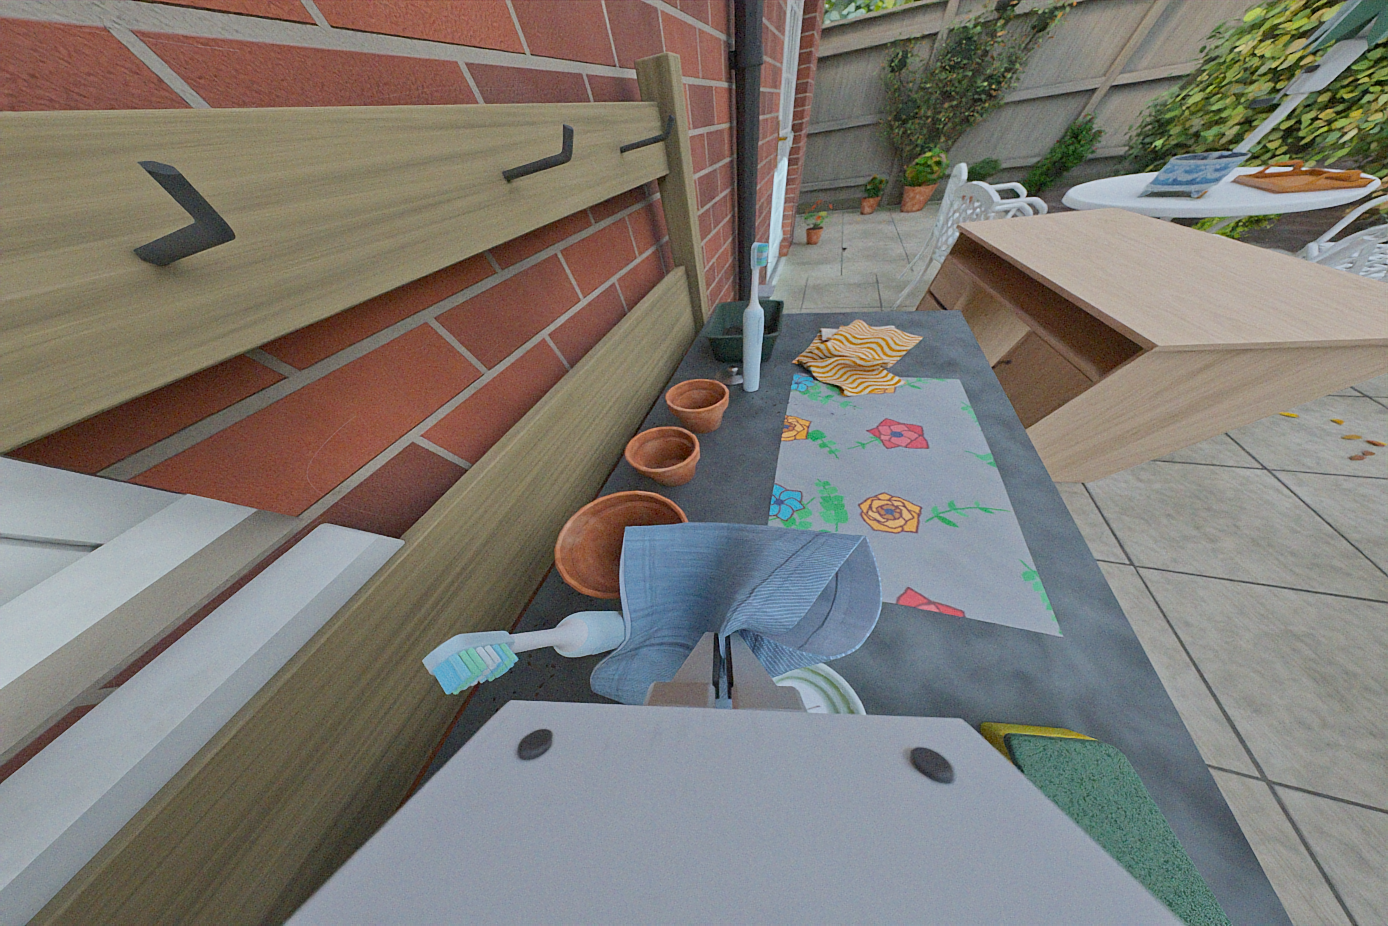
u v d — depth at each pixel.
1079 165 3.631
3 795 0.129
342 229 0.159
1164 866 0.158
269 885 0.182
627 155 0.366
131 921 0.138
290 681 0.173
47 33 0.114
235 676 0.160
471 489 0.257
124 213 0.109
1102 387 0.737
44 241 0.098
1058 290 0.820
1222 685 0.759
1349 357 0.602
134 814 0.139
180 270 0.120
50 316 0.101
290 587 0.185
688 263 0.592
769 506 0.364
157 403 0.148
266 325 0.142
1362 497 1.009
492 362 0.309
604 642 0.160
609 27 0.369
